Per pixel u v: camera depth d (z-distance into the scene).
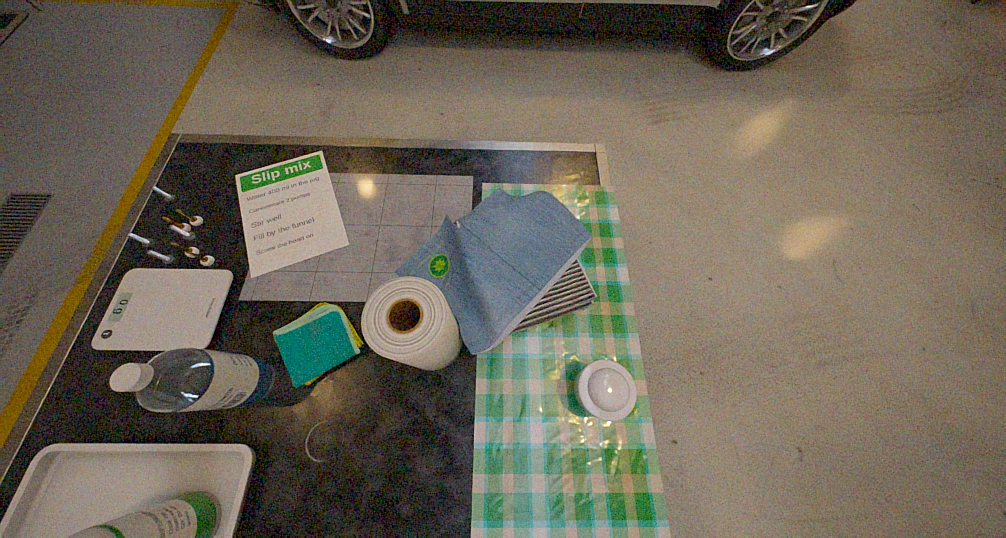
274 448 0.543
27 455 0.529
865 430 1.329
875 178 1.852
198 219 0.697
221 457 0.532
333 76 2.058
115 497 0.507
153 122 1.869
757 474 1.257
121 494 0.509
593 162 0.802
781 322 1.501
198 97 1.955
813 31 1.920
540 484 0.532
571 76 2.119
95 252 1.544
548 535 0.506
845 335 1.485
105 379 0.577
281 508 0.511
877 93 2.136
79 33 2.152
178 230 0.659
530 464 0.543
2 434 1.240
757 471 1.261
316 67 2.086
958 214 1.769
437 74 2.091
